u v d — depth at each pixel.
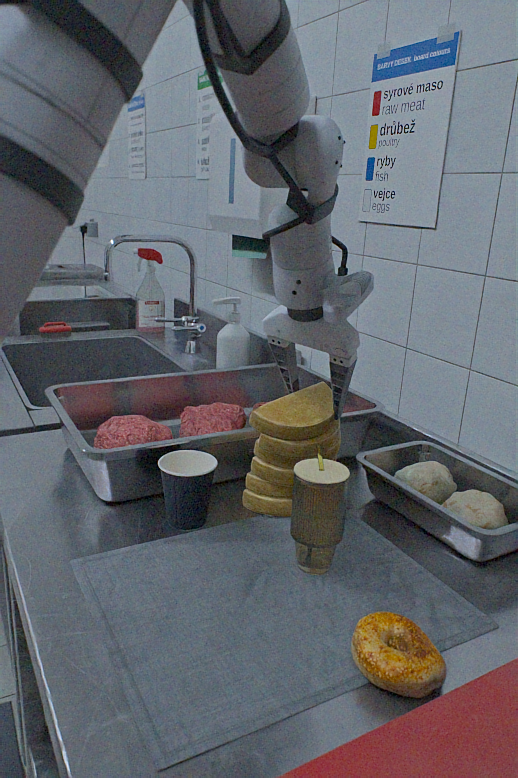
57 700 0.531
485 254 0.927
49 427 1.157
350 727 0.519
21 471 0.955
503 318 0.910
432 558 0.775
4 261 0.320
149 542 0.777
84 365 1.841
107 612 0.644
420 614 0.666
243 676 0.567
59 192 0.323
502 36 0.860
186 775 0.468
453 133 0.956
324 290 0.690
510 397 0.914
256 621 0.642
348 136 1.186
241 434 0.911
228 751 0.490
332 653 0.602
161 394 1.151
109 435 0.948
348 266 1.229
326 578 0.721
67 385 1.066
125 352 1.894
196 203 1.862
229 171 1.370
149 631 0.619
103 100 0.325
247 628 0.631
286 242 0.654
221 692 0.548
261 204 1.270
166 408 1.161
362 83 1.133
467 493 0.821
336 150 0.590
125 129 2.394
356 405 1.099
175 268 2.075
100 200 2.827
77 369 1.834
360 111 1.147
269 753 0.491
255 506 0.862
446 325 1.013
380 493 0.895
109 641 0.603
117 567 0.722
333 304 0.665
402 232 1.082
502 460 0.940
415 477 0.878
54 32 0.298
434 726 0.488
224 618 0.644
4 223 0.312
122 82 0.329
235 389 1.227
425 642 0.579
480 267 0.938
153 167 2.161
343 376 0.779
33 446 1.049
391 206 1.092
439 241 1.007
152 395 1.143
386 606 0.677
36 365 1.772
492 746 0.472
